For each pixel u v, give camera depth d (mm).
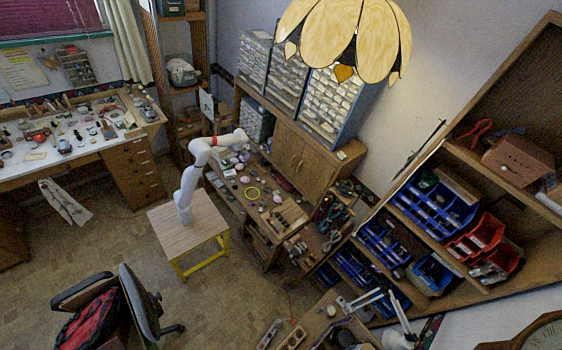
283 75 1321
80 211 1707
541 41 656
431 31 901
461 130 838
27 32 1265
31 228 1868
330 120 1182
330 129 1244
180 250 1455
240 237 2200
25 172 1257
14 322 1441
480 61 821
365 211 1619
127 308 1207
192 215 1548
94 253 1846
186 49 2041
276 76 1354
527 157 615
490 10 740
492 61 794
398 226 1128
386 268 1264
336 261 1641
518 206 865
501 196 905
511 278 805
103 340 874
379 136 1297
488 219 874
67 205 1607
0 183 1209
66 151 1390
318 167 1373
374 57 549
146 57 1740
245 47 1463
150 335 912
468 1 774
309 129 1332
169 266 1902
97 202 2152
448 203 912
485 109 841
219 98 2625
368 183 1498
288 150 1532
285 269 2071
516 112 773
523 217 877
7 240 1545
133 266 1844
